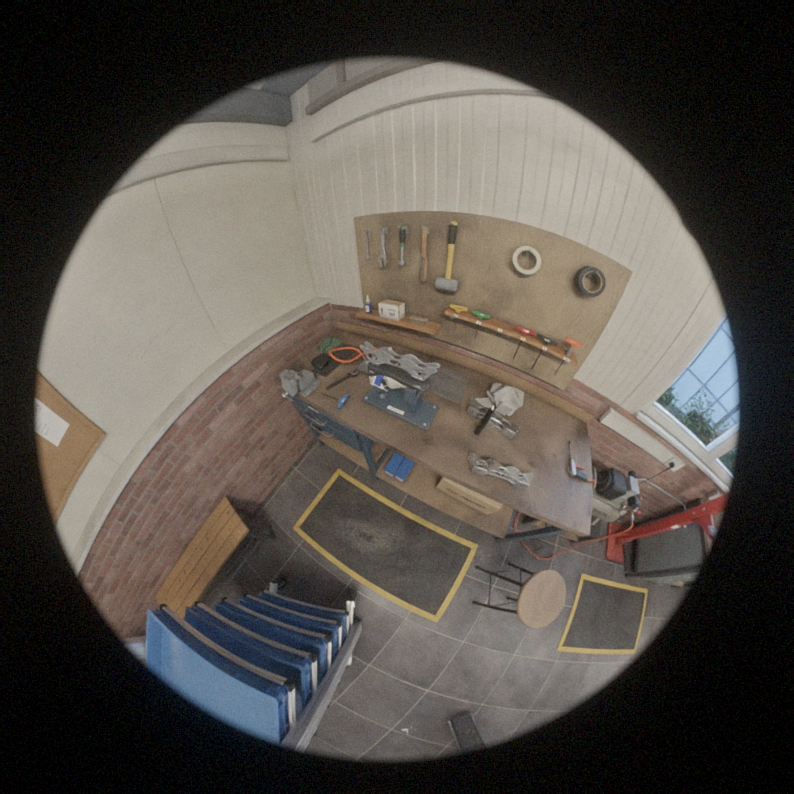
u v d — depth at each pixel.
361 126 0.264
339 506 1.404
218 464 0.926
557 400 0.803
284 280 0.996
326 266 1.038
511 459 0.677
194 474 0.767
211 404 0.795
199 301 0.602
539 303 0.569
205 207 0.338
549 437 0.720
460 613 0.815
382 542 1.218
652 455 0.446
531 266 0.487
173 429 0.608
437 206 0.513
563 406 0.797
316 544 1.199
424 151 0.322
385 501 1.424
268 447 1.305
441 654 0.609
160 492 0.551
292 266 0.985
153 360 0.489
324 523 1.311
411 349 1.175
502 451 0.705
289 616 0.540
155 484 0.522
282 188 0.568
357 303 1.159
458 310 0.762
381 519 1.333
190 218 0.317
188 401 0.648
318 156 0.426
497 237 0.481
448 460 0.702
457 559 1.089
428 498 1.280
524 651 0.471
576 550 0.893
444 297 0.812
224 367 0.785
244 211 0.512
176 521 0.646
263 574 0.993
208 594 0.744
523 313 0.644
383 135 0.293
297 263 1.002
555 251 0.385
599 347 0.507
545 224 0.348
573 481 0.565
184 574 0.563
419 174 0.419
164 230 0.251
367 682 0.470
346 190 0.579
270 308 1.018
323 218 0.756
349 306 1.213
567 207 0.248
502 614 0.741
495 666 0.450
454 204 0.474
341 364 1.109
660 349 0.267
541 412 0.816
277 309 1.067
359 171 0.474
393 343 1.228
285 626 0.424
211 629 0.245
